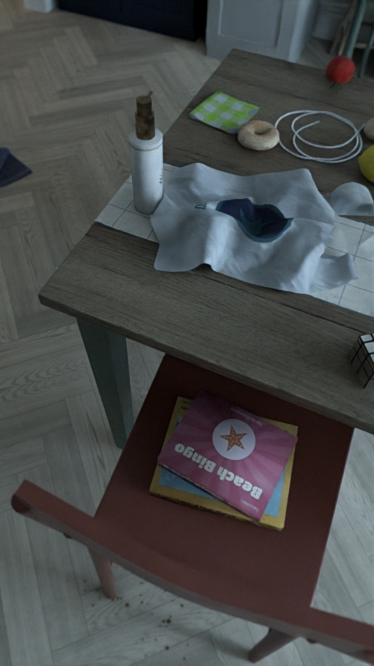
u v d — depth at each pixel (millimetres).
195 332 765
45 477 1381
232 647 1164
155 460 950
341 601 1224
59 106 2414
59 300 794
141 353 1620
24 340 1637
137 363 1598
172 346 750
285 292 814
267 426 900
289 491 922
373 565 1272
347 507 1354
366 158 943
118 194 938
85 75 2580
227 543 868
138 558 462
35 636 1166
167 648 1159
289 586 832
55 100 2442
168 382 1047
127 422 1277
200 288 815
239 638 1174
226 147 1033
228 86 1168
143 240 874
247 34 2516
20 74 2571
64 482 1374
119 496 909
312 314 791
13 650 1150
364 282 830
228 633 1179
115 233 882
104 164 2169
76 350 1620
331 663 1150
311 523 891
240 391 1039
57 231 1928
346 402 702
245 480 843
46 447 1430
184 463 857
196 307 792
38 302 1728
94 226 891
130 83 2547
